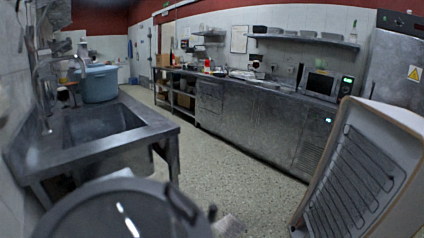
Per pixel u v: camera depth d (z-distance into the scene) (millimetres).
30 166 396
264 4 2005
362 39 1289
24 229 273
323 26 1563
